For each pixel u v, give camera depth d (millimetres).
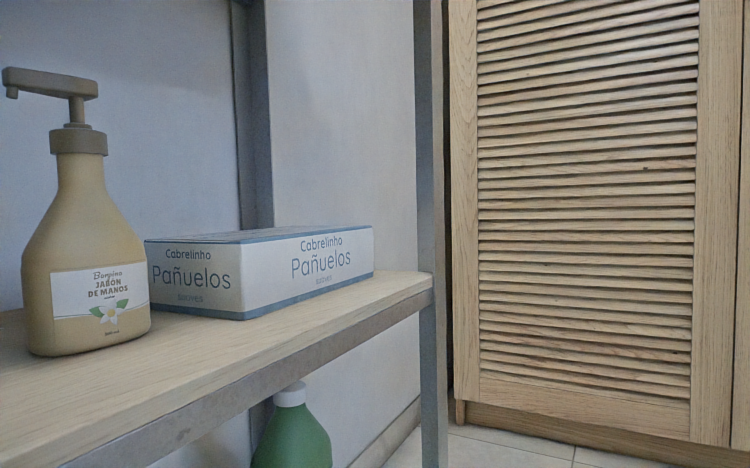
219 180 642
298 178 800
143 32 539
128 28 522
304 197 816
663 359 1013
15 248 427
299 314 369
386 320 433
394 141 1140
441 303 556
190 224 600
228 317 356
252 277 356
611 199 1042
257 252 360
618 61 1011
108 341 292
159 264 387
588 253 1077
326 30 872
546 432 1186
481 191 1184
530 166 1124
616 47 1011
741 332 941
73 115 293
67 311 274
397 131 1155
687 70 958
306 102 819
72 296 276
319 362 336
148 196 546
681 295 992
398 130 1160
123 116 518
